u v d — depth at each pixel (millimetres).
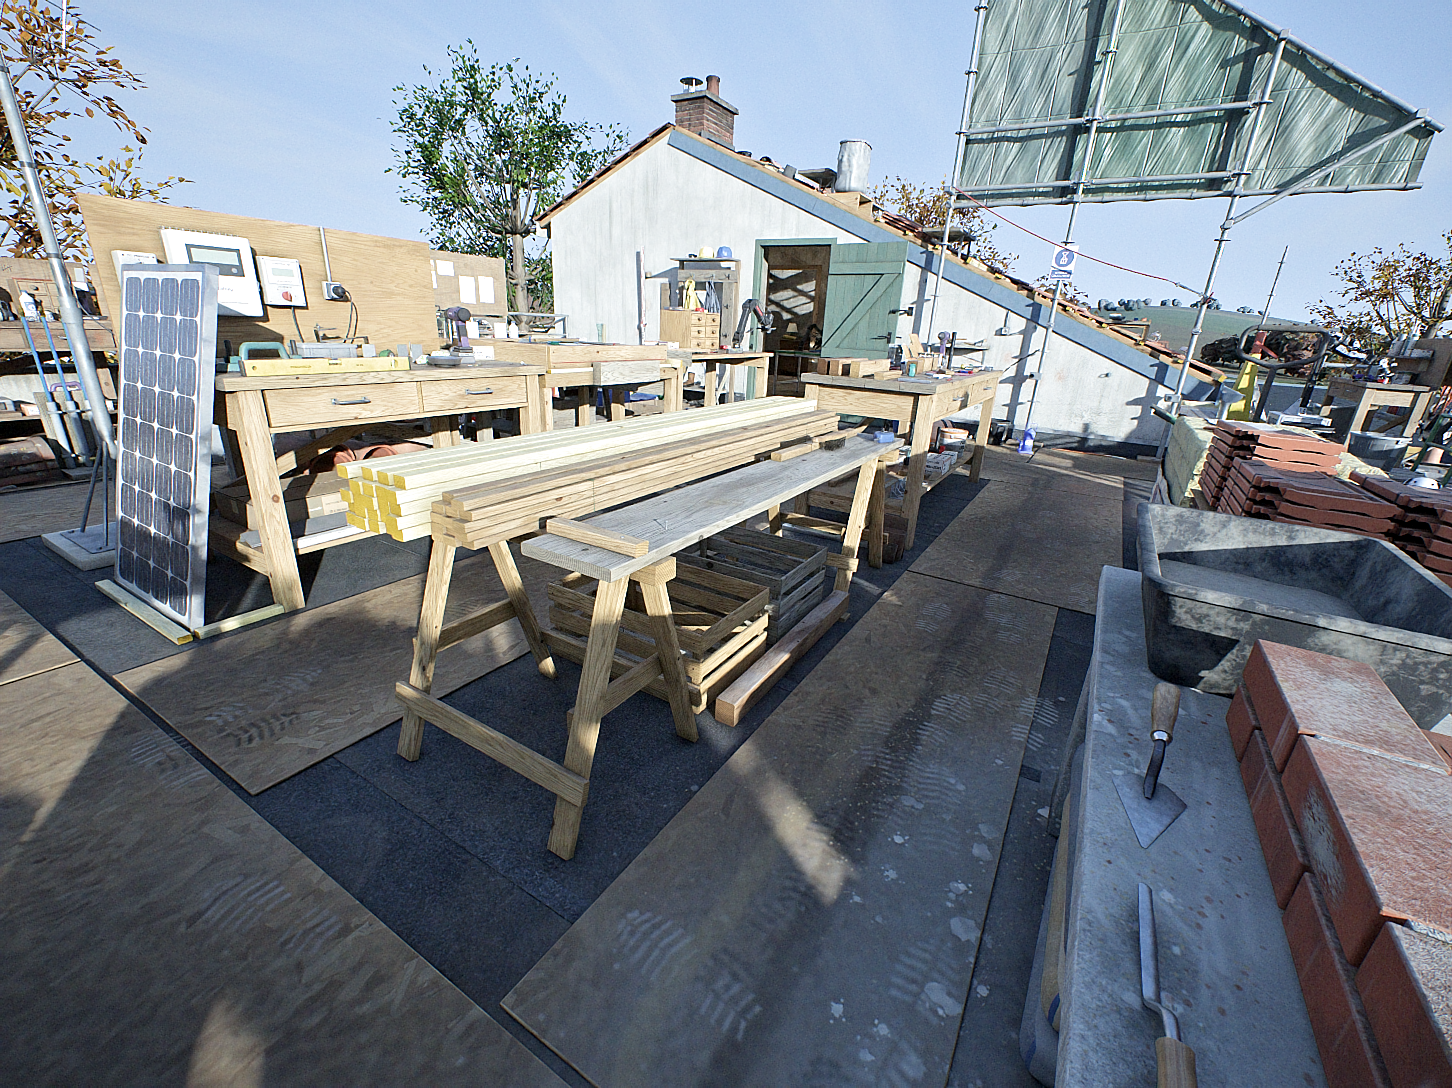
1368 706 627
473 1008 1006
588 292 9193
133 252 2240
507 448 1561
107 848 1260
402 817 1386
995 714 1861
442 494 1291
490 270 7761
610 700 1402
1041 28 5664
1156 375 5892
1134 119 5497
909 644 2251
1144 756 739
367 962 1068
